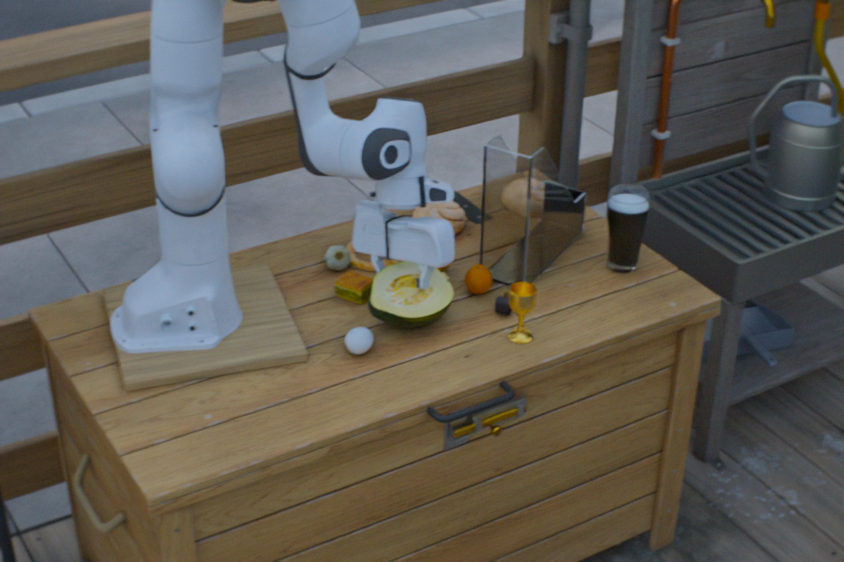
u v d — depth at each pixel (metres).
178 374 2.204
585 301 2.447
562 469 2.491
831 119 2.984
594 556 2.739
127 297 2.279
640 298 2.453
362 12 2.492
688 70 2.963
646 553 2.748
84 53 2.239
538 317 2.401
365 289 2.419
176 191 2.075
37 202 2.379
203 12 2.013
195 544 2.097
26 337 2.492
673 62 2.893
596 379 2.423
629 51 2.841
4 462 2.591
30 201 2.370
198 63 2.047
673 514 2.725
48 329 2.339
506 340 2.332
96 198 2.439
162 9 2.010
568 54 2.774
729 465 2.992
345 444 2.125
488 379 2.234
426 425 2.246
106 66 2.271
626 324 2.379
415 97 2.714
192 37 2.022
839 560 2.728
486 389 2.241
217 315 2.268
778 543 2.773
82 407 2.299
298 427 2.117
